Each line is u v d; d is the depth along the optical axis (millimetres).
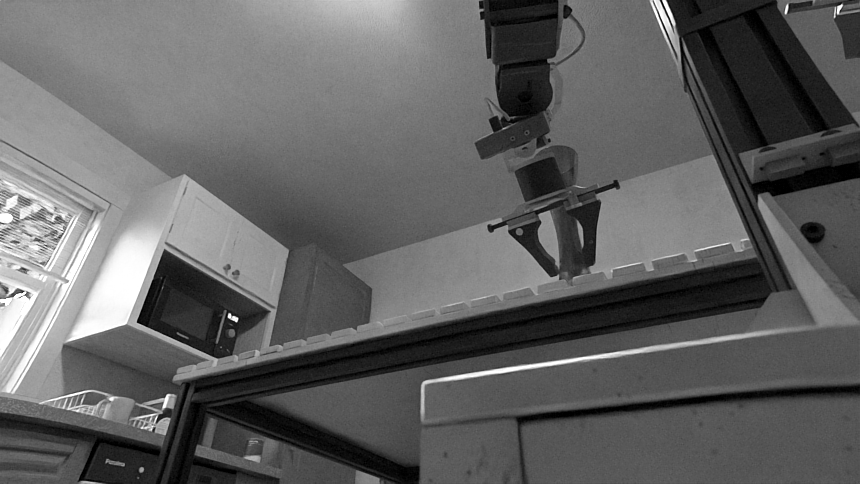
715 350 157
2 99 2385
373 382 858
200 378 849
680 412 154
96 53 2376
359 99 2548
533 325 626
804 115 353
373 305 3416
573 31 2242
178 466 786
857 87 2484
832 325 149
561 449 162
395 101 2553
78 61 2413
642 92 2496
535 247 708
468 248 3283
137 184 2828
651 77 2428
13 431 1563
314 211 3267
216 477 2070
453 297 3138
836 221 295
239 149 2840
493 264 3124
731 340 157
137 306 2188
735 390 150
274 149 2834
